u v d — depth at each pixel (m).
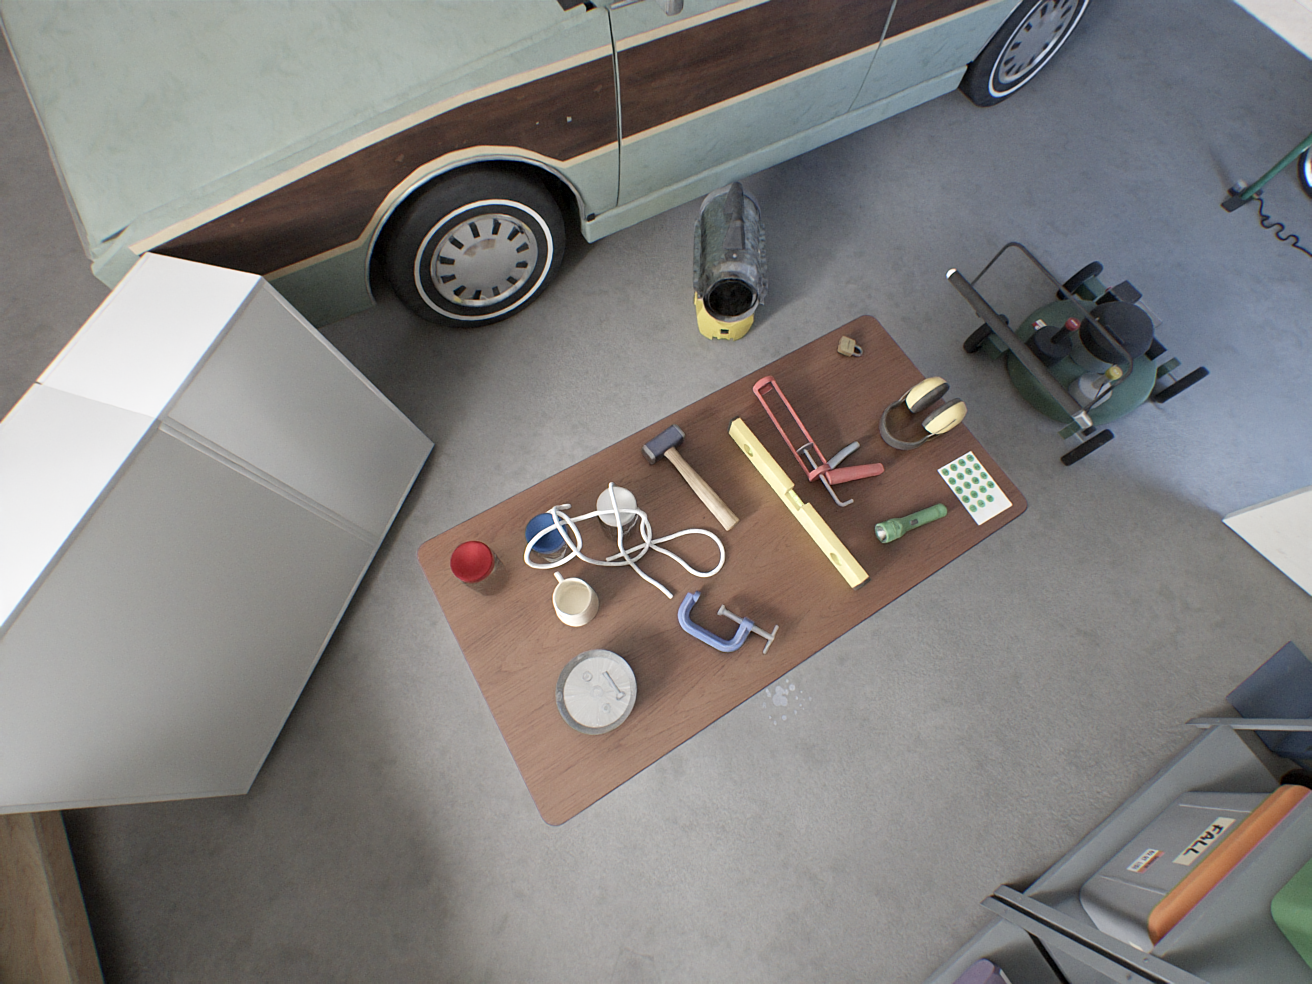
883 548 1.229
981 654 1.912
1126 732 1.856
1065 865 1.605
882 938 1.620
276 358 1.356
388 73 1.413
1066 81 2.942
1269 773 1.725
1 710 1.029
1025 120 2.821
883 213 2.552
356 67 1.416
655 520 1.217
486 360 2.168
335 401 1.544
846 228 2.508
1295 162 2.845
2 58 2.524
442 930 1.560
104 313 1.283
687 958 1.575
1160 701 1.898
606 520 1.075
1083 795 1.783
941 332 2.351
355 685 1.755
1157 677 1.924
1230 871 1.262
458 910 1.578
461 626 1.117
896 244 2.495
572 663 1.076
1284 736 1.878
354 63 1.419
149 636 1.239
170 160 1.344
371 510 1.769
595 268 2.347
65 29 1.452
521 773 1.037
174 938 1.517
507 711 1.071
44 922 1.351
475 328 2.213
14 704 1.045
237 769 1.538
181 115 1.377
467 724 1.738
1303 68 3.107
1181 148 2.825
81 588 1.099
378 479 1.764
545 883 1.612
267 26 1.450
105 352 1.234
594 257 2.366
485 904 1.587
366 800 1.653
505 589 1.147
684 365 2.218
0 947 1.330
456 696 1.763
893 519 1.214
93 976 1.367
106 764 1.220
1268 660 1.962
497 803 1.672
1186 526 2.123
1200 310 2.481
